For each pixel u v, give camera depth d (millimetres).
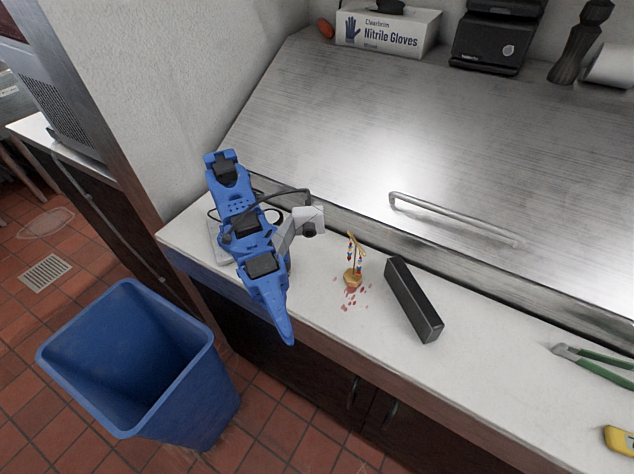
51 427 1259
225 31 743
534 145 614
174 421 861
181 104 716
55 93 718
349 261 684
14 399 1329
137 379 1178
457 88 693
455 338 567
